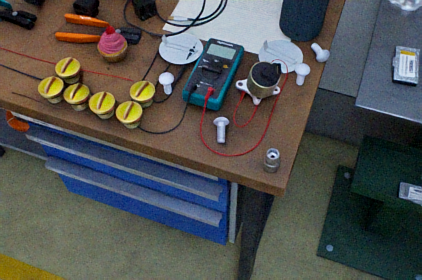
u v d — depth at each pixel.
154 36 1.116
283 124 0.973
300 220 1.816
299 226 1.803
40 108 1.003
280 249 1.754
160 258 1.741
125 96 1.018
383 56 1.006
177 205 1.205
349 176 1.903
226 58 1.025
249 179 0.910
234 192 1.119
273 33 1.115
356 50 1.578
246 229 1.259
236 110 0.994
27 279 1.703
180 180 1.076
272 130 0.965
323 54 1.044
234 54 1.031
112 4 1.179
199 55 1.068
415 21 1.062
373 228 1.738
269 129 0.966
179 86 1.032
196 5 1.172
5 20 1.152
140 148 0.968
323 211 1.836
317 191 1.883
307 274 1.702
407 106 0.932
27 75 1.054
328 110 1.876
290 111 0.991
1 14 1.139
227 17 1.147
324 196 1.871
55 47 1.101
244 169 0.916
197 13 1.156
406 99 0.942
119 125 0.977
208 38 1.109
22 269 1.724
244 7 1.166
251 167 0.918
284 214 1.831
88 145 1.131
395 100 0.941
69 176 1.277
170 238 1.783
